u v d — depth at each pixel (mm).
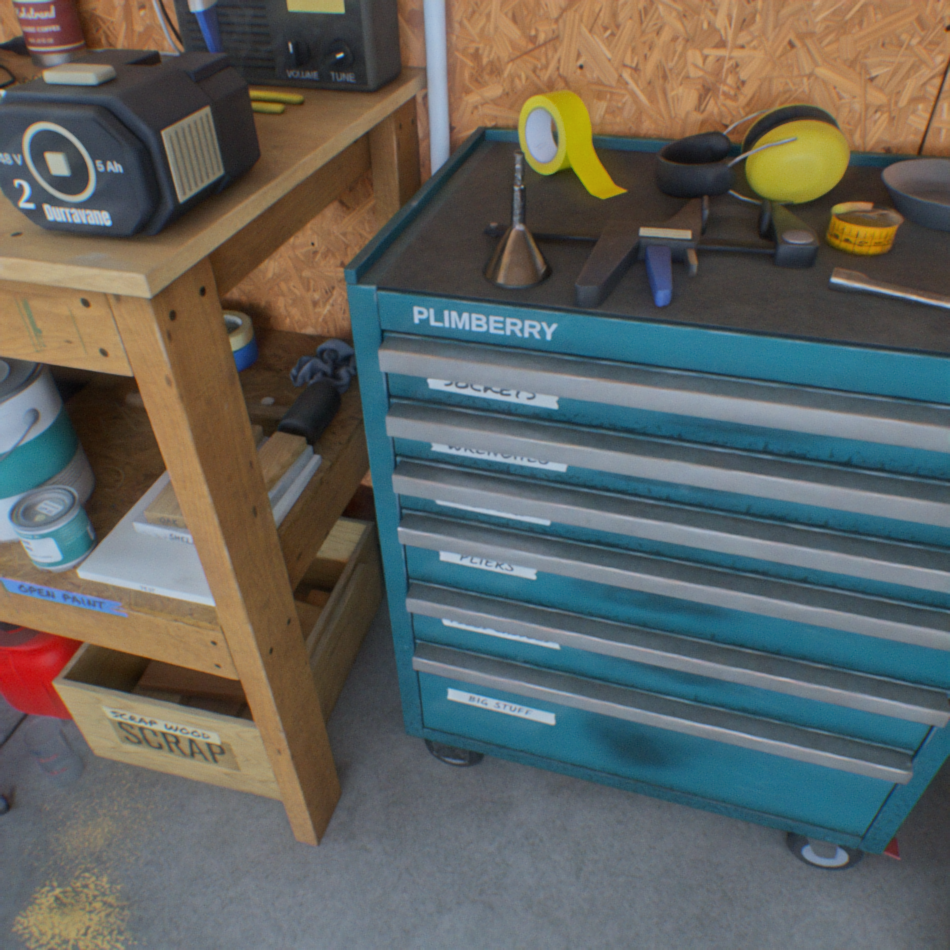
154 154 560
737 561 772
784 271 702
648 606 847
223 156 638
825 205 821
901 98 897
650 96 970
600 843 1161
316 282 1281
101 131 536
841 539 713
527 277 681
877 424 611
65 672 1176
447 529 840
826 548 704
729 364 644
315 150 765
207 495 720
